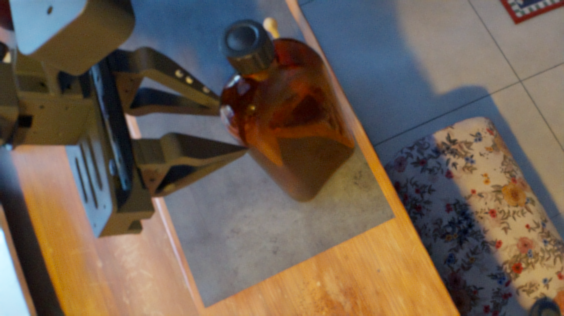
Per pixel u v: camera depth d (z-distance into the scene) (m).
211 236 0.468
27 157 0.520
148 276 0.493
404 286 0.463
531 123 1.427
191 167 0.312
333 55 1.463
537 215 0.908
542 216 0.920
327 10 1.502
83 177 0.257
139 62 0.281
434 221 0.903
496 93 1.447
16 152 0.521
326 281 0.462
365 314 0.456
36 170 0.516
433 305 0.459
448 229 0.890
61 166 0.518
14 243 0.496
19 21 0.182
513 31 1.501
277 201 0.478
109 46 0.196
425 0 1.519
